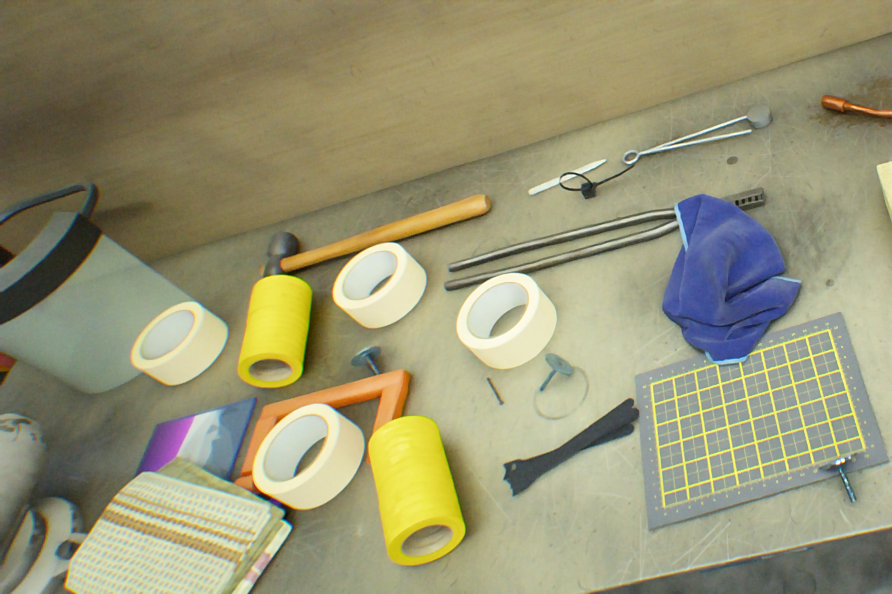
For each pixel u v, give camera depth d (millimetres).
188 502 926
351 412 992
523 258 1079
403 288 1059
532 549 802
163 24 1030
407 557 800
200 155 1190
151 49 1055
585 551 784
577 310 990
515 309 1022
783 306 887
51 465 1091
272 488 887
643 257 1015
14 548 950
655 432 843
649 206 1072
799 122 1091
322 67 1101
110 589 887
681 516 775
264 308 1057
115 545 921
